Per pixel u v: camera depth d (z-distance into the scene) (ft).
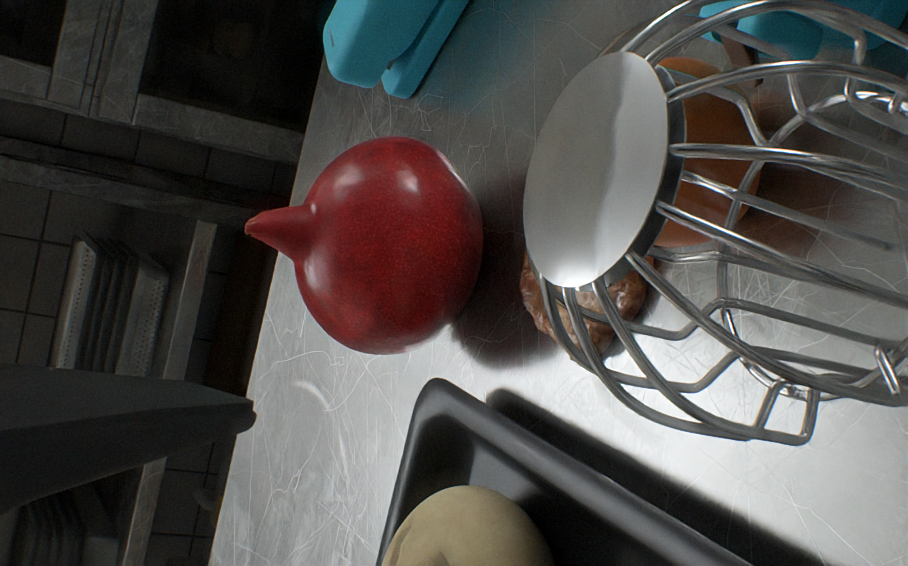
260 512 2.240
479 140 1.703
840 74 0.690
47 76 5.531
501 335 1.559
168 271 6.456
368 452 1.861
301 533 2.047
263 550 2.194
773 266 0.966
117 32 5.643
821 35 1.018
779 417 1.090
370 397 1.888
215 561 2.424
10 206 7.547
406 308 1.508
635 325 0.939
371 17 1.788
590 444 1.344
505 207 1.605
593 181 0.746
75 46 5.560
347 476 1.916
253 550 2.240
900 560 0.944
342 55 1.845
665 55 0.729
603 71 0.764
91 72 5.736
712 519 1.147
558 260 0.766
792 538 1.051
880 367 0.768
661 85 0.705
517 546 1.293
